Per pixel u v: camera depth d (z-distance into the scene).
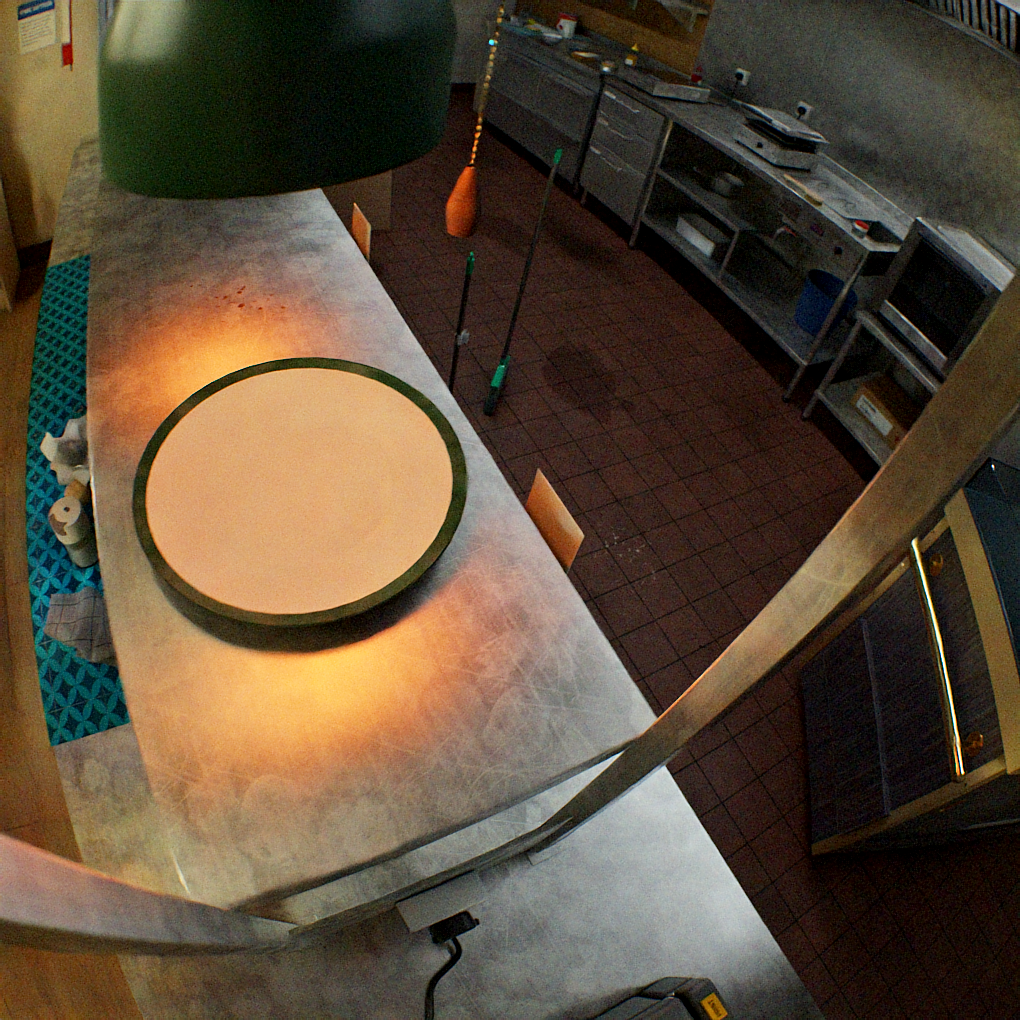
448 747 0.405
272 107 0.189
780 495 2.501
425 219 3.320
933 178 2.304
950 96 2.011
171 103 0.178
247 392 0.536
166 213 0.739
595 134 3.325
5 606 1.586
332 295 0.667
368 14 0.182
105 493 0.465
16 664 1.493
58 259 1.276
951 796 1.098
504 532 0.518
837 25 2.320
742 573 2.223
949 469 0.184
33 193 2.346
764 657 0.294
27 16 1.573
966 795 1.109
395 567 0.458
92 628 0.762
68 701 0.704
